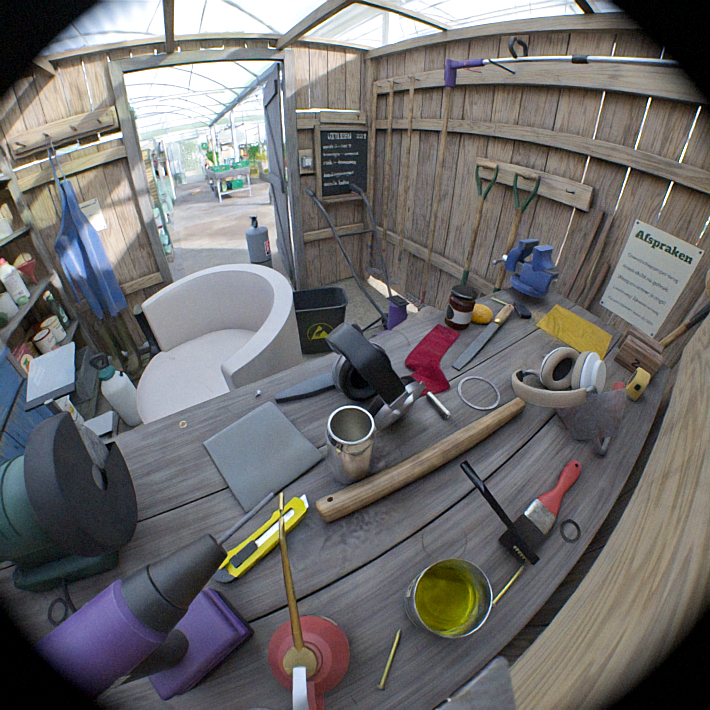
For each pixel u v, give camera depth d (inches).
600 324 30.07
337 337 15.44
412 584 10.69
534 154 41.21
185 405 38.91
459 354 25.25
